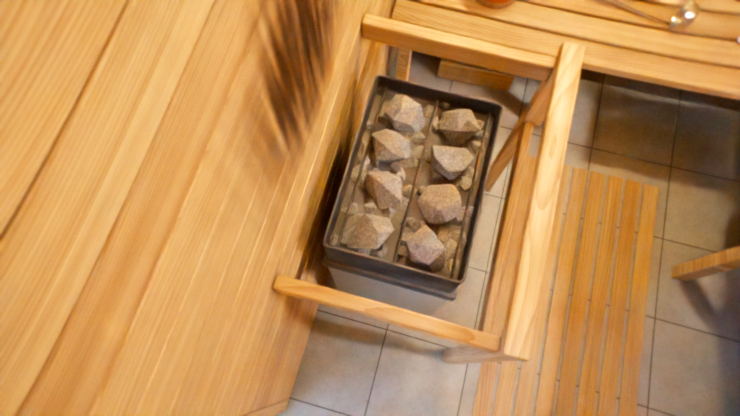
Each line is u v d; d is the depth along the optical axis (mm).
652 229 1869
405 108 1165
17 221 321
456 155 1130
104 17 347
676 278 1811
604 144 1978
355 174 1165
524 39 1590
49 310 371
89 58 342
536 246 973
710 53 1576
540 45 1584
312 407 1673
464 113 1168
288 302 1220
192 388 712
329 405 1675
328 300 986
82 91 348
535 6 1627
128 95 392
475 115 1226
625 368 1719
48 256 354
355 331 1748
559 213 1884
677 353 1742
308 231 1229
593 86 2056
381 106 1217
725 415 1689
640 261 1832
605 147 1974
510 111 2019
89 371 444
